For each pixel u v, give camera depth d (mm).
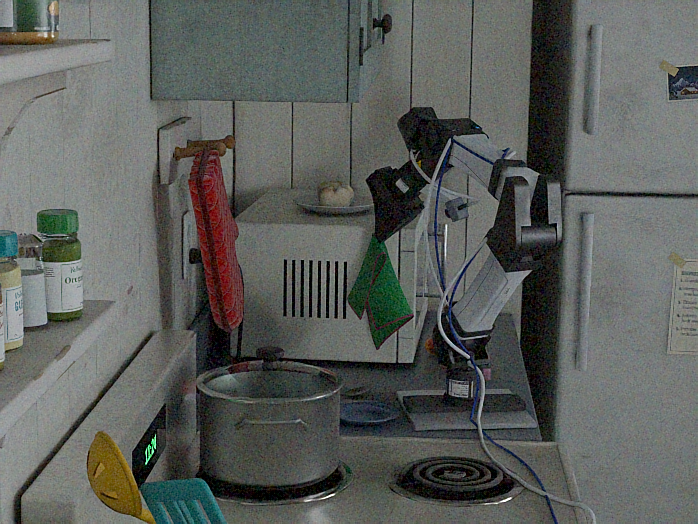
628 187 3015
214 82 2172
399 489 2015
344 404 2376
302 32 2149
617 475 3135
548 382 3330
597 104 2928
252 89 2170
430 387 2534
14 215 1486
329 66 2156
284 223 2621
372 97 3060
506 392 2475
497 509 1953
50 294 1325
